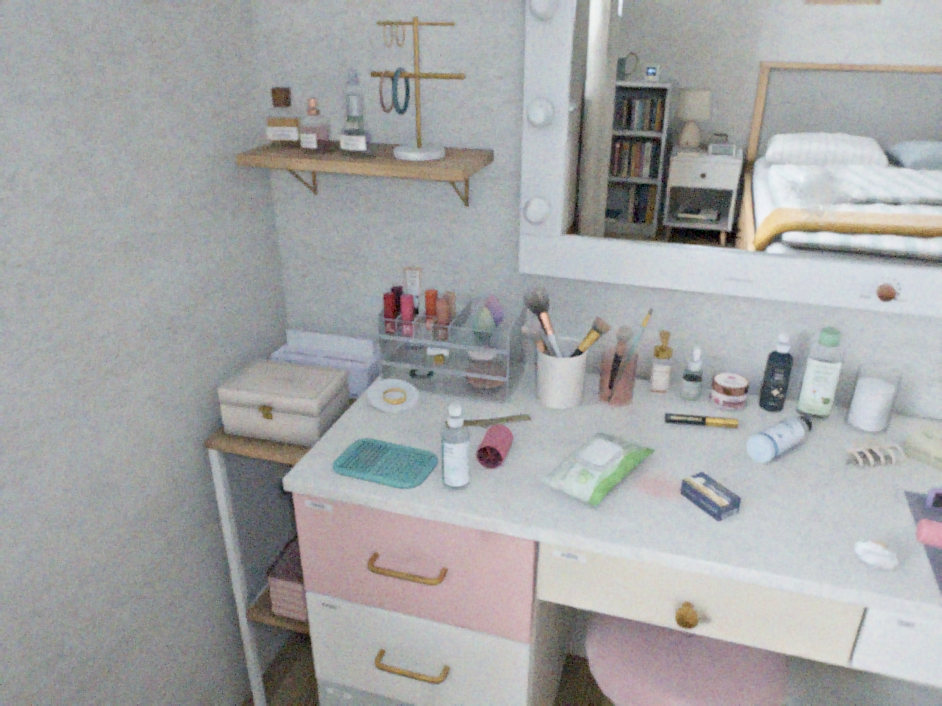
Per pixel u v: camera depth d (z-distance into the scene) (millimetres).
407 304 1289
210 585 1469
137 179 1138
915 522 1018
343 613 1205
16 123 929
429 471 1120
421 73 1210
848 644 947
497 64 1263
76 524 1112
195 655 1452
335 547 1147
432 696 1226
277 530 1697
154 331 1219
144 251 1173
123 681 1259
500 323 1350
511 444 1162
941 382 1265
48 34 956
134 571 1250
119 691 1253
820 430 1238
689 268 1265
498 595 1089
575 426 1247
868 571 934
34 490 1030
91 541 1146
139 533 1249
